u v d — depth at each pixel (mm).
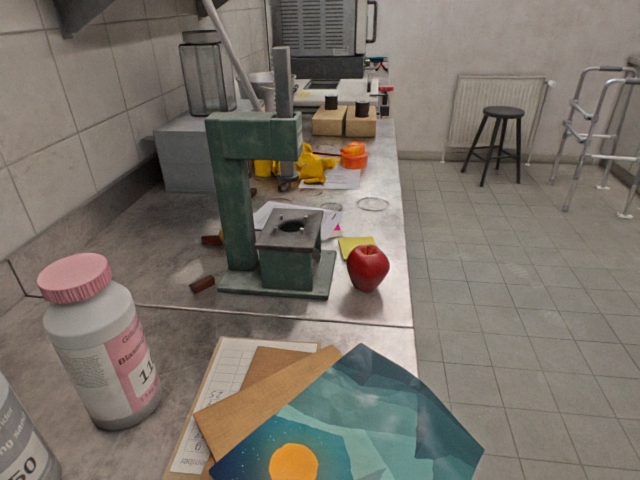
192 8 1357
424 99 3527
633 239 2500
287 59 567
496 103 3367
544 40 3161
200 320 670
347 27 2291
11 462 374
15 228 720
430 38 3272
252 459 442
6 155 694
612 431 1410
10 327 665
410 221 2772
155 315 683
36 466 403
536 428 1431
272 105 1503
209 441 463
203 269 797
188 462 458
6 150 693
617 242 2475
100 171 943
